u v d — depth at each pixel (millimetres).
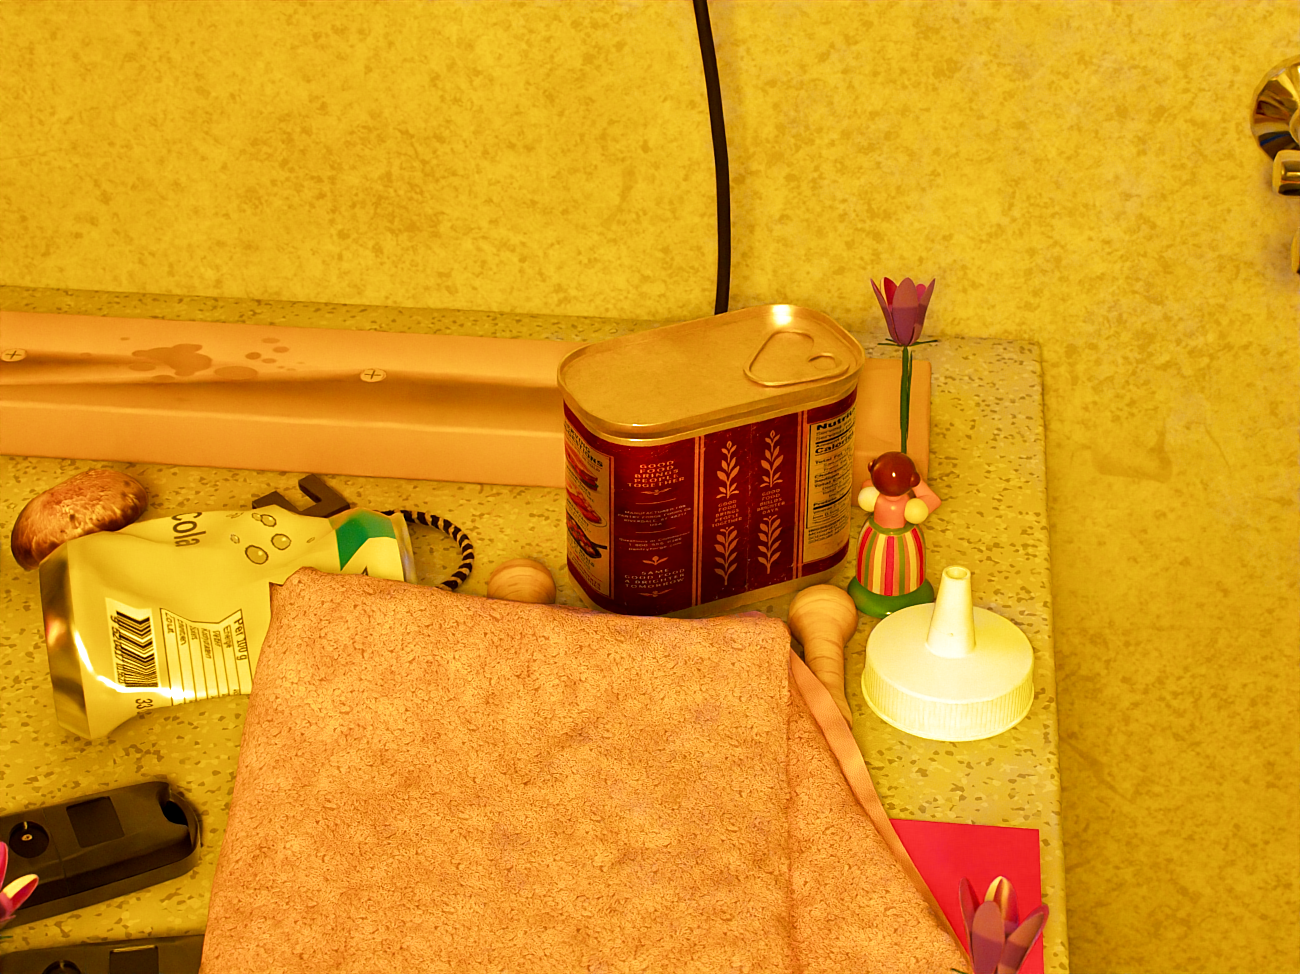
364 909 670
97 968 678
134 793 741
